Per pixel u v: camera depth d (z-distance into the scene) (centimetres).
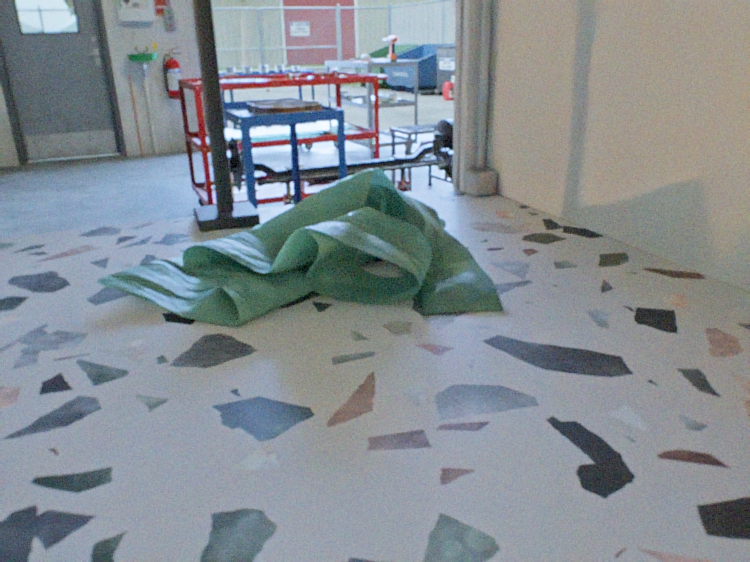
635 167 52.1
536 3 61.2
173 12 626.9
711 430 28.7
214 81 59.4
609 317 40.5
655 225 51.0
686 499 24.5
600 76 54.4
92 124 648.7
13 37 598.2
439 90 1237.2
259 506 24.8
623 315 40.8
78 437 29.6
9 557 22.7
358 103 582.6
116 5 606.7
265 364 35.8
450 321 40.6
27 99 618.8
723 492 24.9
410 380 33.7
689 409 30.4
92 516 24.5
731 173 43.7
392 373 34.5
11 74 607.0
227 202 63.5
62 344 38.9
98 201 464.7
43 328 41.3
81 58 626.0
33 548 23.0
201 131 358.3
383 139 626.7
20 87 613.3
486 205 68.5
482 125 72.8
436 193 74.5
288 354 36.9
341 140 259.1
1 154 611.6
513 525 23.5
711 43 43.6
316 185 432.7
